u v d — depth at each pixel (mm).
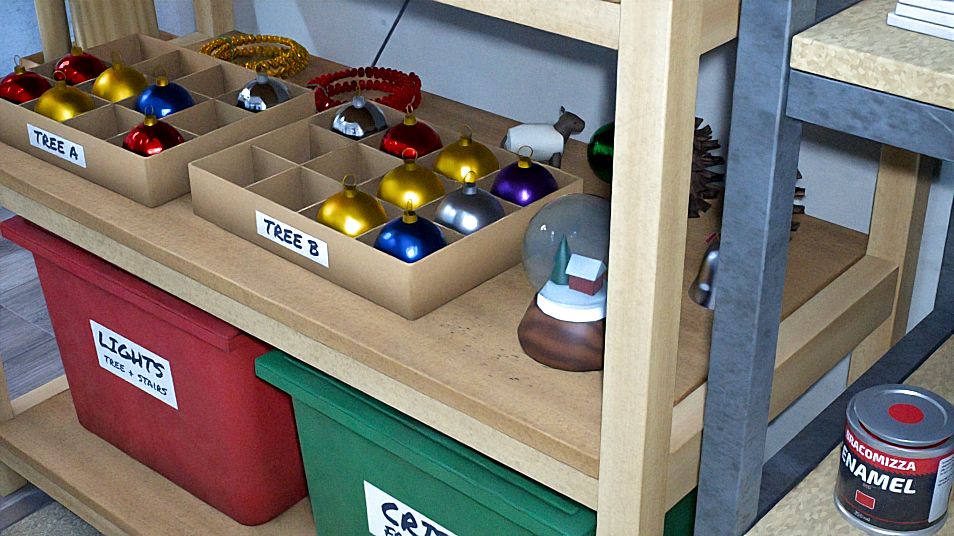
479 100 1465
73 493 1488
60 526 1575
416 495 1149
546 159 1267
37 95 1361
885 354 1074
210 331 1265
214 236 1191
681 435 932
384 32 1523
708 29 774
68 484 1487
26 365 1875
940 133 683
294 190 1214
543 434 935
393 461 1151
